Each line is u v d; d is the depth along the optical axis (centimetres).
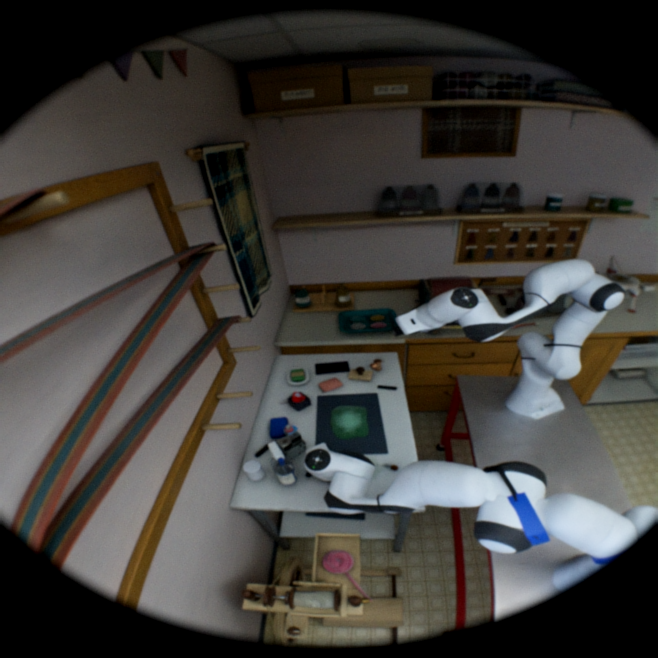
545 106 125.1
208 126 103.4
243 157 132.3
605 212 161.1
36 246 44.7
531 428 124.3
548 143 154.5
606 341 167.6
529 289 90.7
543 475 63.7
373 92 127.0
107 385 49.6
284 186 178.8
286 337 178.1
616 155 153.9
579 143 152.6
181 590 70.5
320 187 178.3
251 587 88.7
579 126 146.6
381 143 161.3
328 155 166.7
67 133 48.1
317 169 171.9
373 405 139.9
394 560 144.6
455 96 128.8
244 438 125.9
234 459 114.7
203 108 99.1
